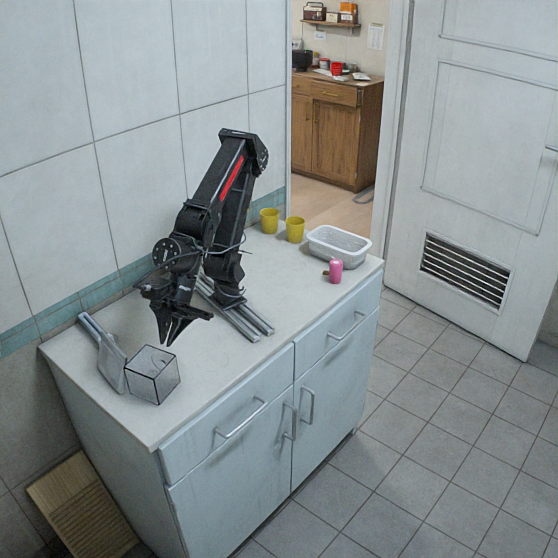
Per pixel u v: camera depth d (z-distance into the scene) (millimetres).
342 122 3389
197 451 1024
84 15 906
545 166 1737
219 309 1235
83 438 1303
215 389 1027
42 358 1162
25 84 876
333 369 1414
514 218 1929
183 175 1300
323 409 1476
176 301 981
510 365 2154
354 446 1826
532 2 1504
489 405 1966
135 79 1068
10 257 999
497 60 1701
